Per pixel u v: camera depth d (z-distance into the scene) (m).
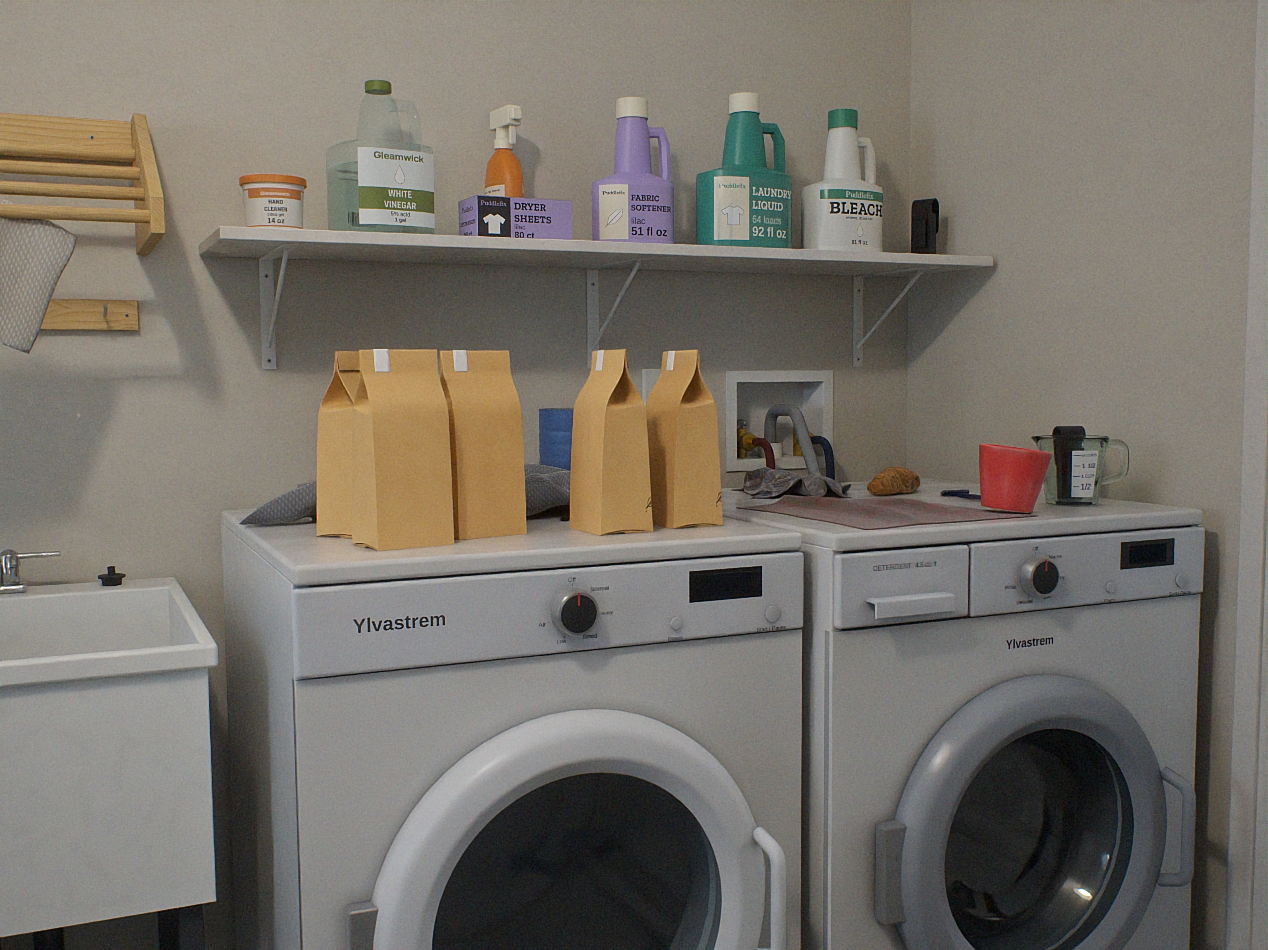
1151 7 2.137
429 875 1.519
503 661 1.591
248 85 2.182
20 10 2.032
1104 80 2.237
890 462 2.789
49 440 2.097
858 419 2.746
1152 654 1.992
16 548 2.089
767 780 1.765
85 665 1.557
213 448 2.204
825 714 1.768
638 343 2.519
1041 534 1.877
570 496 1.821
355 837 1.530
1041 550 1.873
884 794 1.799
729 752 1.736
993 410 2.538
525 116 2.389
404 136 2.299
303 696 1.492
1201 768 2.109
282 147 2.213
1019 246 2.450
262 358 2.222
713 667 1.716
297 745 1.493
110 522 2.145
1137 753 1.925
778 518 1.921
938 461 2.703
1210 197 2.045
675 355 1.852
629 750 1.616
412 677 1.544
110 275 2.116
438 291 2.346
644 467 1.754
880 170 2.721
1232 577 2.037
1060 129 2.339
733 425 2.617
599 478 1.731
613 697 1.658
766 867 1.775
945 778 1.781
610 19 2.444
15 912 1.557
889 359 2.767
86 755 1.577
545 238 2.177
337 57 2.240
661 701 1.687
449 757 1.572
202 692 1.628
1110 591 1.930
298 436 2.262
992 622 1.856
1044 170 2.381
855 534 1.743
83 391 2.112
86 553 2.133
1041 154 2.386
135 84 2.109
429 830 1.520
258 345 2.222
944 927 1.796
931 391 2.715
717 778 1.676
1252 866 2.007
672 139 2.516
